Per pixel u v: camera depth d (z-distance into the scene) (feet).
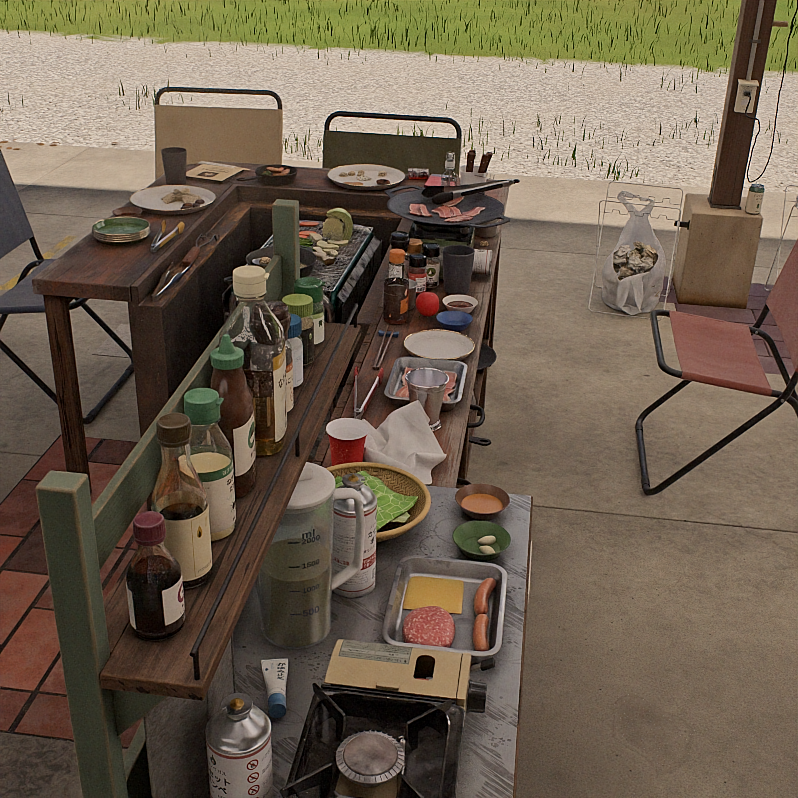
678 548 10.119
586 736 7.944
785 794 7.506
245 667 4.704
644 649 8.827
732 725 8.085
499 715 4.487
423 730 4.073
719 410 12.646
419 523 5.737
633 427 12.215
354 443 6.376
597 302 15.552
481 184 10.584
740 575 9.768
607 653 8.770
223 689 3.978
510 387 13.032
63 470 11.037
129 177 20.564
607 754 7.792
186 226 10.806
